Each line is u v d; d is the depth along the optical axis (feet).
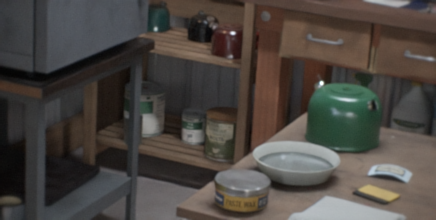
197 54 13.877
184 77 15.723
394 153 7.538
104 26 11.548
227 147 14.190
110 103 15.632
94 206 12.285
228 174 6.573
